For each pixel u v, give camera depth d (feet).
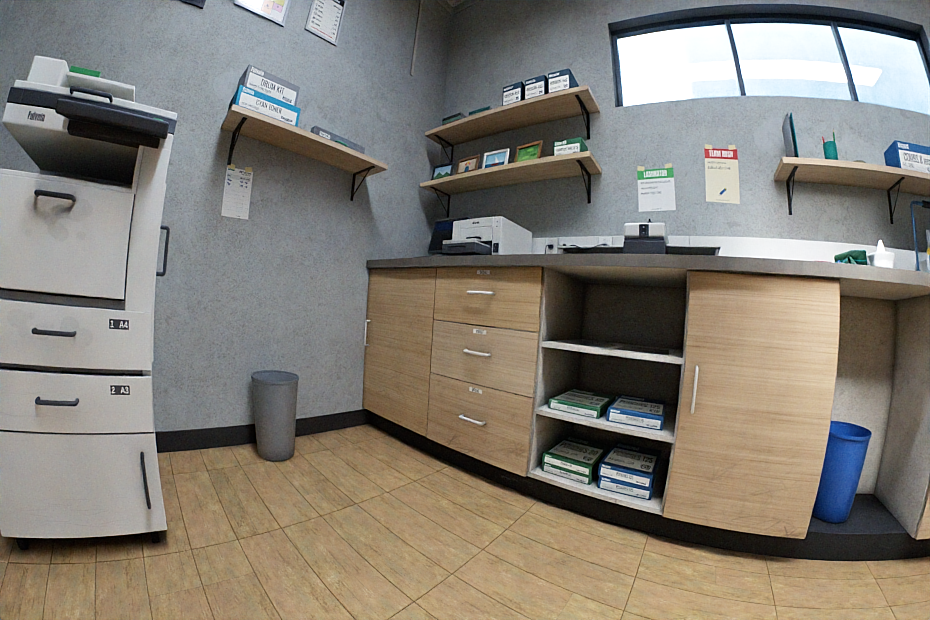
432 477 5.089
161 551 2.105
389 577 2.833
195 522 2.733
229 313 4.770
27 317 1.199
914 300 1.607
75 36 2.047
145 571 1.781
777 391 2.552
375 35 6.653
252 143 4.863
